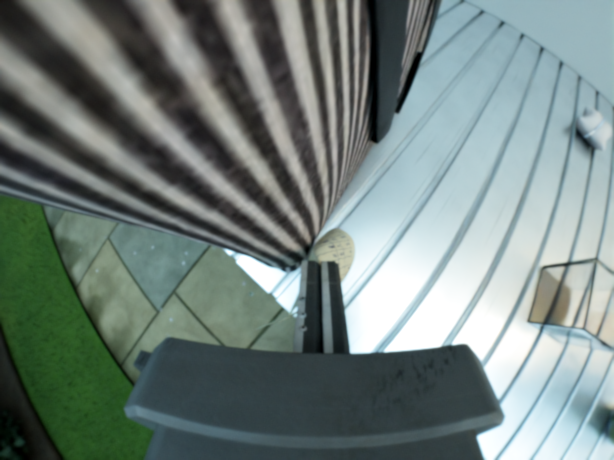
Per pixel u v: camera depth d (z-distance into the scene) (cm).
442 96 28.9
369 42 6.5
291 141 5.8
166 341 5.5
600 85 26.8
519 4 28.3
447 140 25.7
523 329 19.6
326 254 14.0
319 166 8.3
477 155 25.0
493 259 23.0
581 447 14.2
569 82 28.5
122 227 107.6
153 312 95.6
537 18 27.8
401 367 5.1
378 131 13.9
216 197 5.7
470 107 26.9
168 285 98.4
